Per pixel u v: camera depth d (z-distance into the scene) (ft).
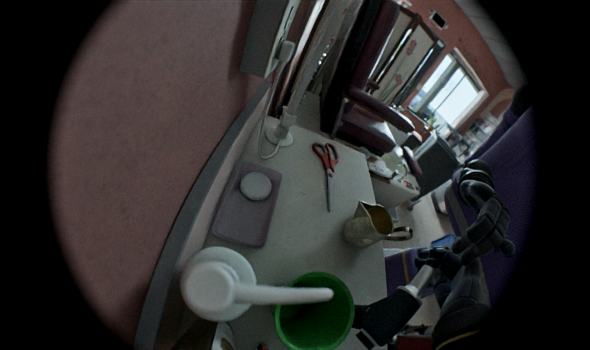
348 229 0.930
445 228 6.319
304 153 1.314
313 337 0.379
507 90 5.474
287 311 0.580
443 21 4.842
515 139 0.486
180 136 0.345
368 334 0.337
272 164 1.124
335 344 0.317
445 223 6.599
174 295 0.350
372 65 2.105
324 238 0.912
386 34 1.688
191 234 0.460
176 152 0.349
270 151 1.193
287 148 1.279
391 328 0.320
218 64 0.384
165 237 0.375
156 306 0.252
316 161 1.307
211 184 0.550
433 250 0.532
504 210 0.288
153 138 0.243
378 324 0.345
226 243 0.708
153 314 0.235
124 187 0.190
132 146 0.191
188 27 0.197
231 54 0.431
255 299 0.177
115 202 0.171
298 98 0.993
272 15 0.405
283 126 1.201
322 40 0.694
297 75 4.549
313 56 0.769
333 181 1.236
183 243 0.393
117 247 0.176
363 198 1.241
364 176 1.425
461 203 0.856
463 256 0.348
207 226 0.669
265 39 0.472
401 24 2.870
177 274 0.370
